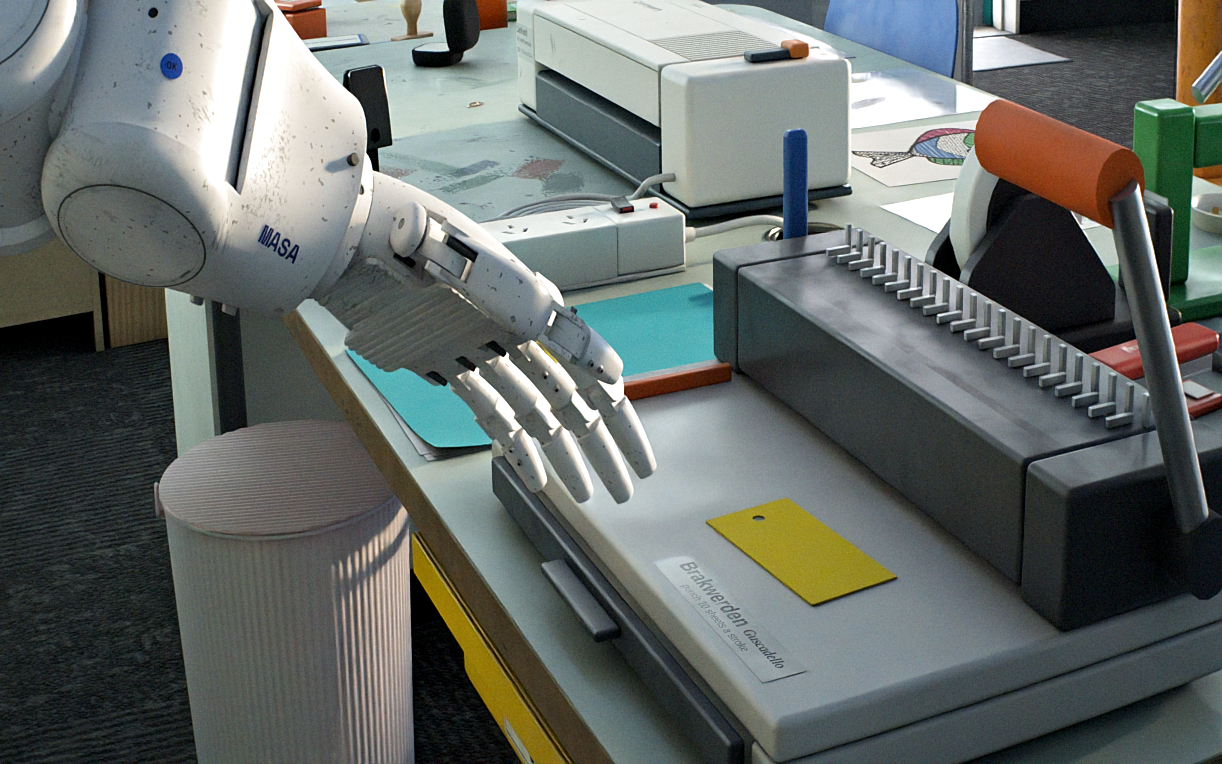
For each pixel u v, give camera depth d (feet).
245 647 6.697
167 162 2.063
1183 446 2.510
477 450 3.744
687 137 5.096
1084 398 2.822
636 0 6.238
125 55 2.105
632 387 3.488
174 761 7.541
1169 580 2.658
